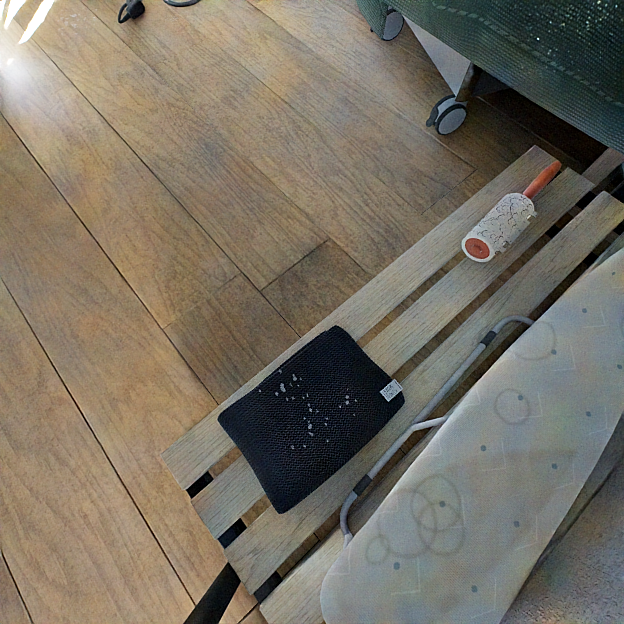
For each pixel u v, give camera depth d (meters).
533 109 0.824
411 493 0.264
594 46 0.118
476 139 0.791
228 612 0.475
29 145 0.802
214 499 0.377
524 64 0.137
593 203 0.515
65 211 0.731
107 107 0.846
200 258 0.684
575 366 0.298
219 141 0.799
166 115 0.833
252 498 0.377
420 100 0.840
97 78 0.885
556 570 0.410
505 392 0.291
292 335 0.622
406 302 0.643
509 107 0.827
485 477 0.267
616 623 0.314
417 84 0.861
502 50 0.139
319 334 0.427
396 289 0.467
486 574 0.244
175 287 0.661
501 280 0.659
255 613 0.474
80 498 0.530
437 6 0.146
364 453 0.392
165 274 0.672
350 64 0.892
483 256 0.464
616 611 0.322
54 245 0.700
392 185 0.745
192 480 0.384
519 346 0.307
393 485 0.379
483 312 0.453
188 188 0.749
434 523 0.256
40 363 0.610
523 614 0.395
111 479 0.539
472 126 0.806
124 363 0.607
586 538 0.415
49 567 0.497
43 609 0.479
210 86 0.869
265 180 0.755
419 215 0.715
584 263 0.668
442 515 0.258
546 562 0.431
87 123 0.826
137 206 0.733
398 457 0.545
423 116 0.820
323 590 0.247
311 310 0.640
